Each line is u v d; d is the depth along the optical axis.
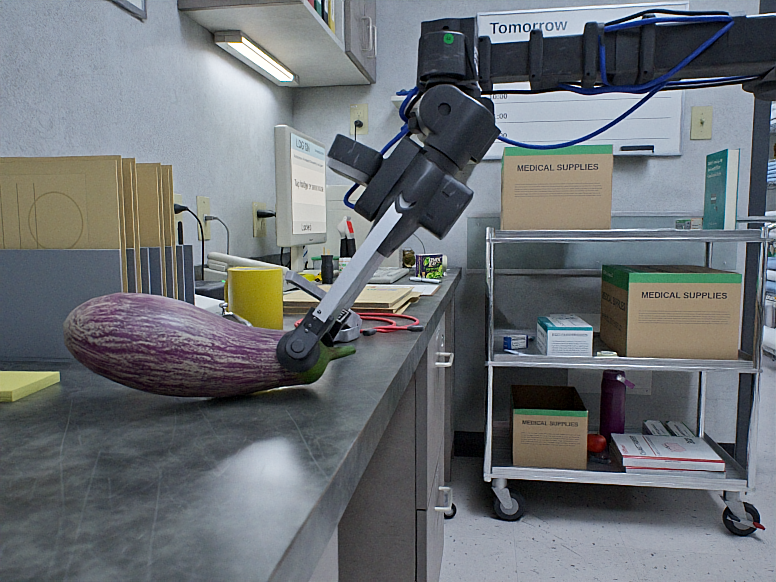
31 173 0.735
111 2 1.264
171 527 0.333
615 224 2.298
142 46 1.378
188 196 1.598
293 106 2.439
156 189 0.809
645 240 1.753
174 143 1.523
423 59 0.579
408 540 1.116
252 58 1.868
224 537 0.322
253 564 0.296
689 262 2.273
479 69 0.640
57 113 1.109
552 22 2.252
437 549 1.361
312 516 0.353
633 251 2.298
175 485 0.387
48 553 0.307
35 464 0.422
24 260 0.737
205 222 1.684
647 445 1.965
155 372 0.515
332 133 2.427
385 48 2.362
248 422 0.510
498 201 2.358
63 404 0.565
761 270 1.717
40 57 1.066
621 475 1.831
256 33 1.726
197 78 1.640
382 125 2.394
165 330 0.518
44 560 0.300
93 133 1.211
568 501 2.068
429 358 1.118
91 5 1.200
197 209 1.643
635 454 1.888
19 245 0.747
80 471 0.410
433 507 1.242
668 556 1.722
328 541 0.390
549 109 2.285
